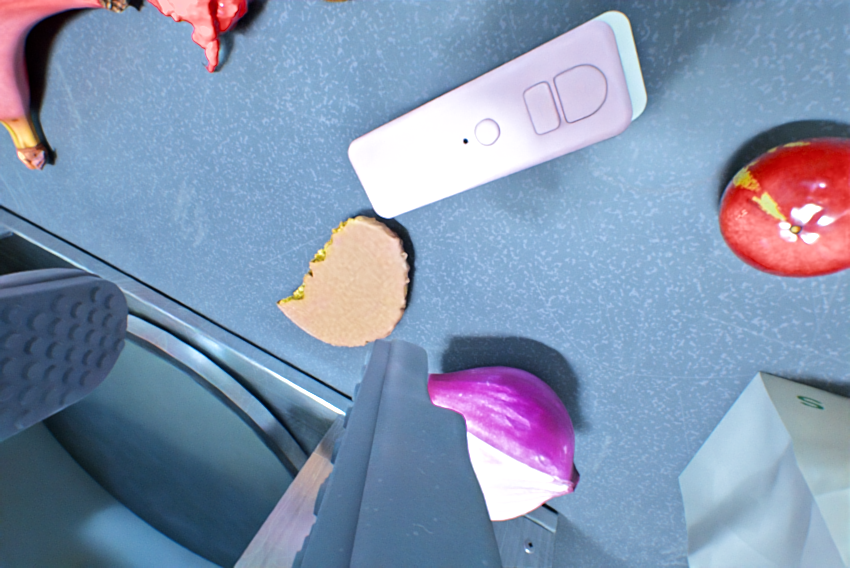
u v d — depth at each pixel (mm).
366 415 54
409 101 174
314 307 233
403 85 172
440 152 152
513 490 199
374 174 165
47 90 243
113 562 451
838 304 157
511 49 152
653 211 162
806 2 122
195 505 400
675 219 161
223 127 213
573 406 223
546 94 129
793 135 137
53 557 430
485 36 153
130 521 476
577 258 182
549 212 176
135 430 362
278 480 315
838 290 154
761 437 174
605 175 162
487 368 201
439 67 163
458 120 144
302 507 225
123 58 213
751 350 176
